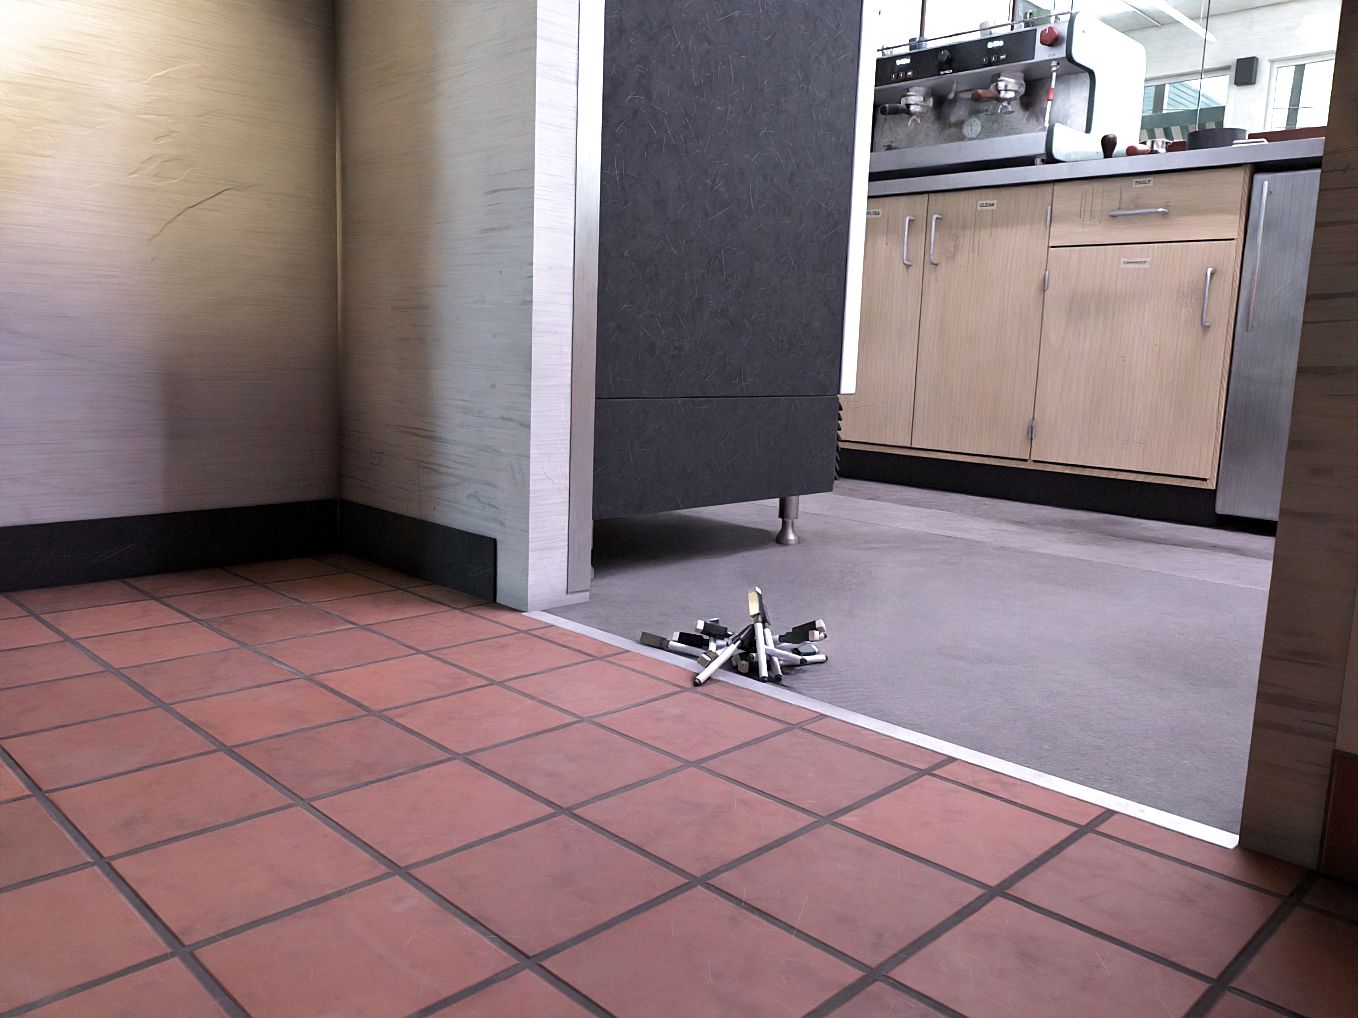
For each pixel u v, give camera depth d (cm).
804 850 85.6
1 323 154.0
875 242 321.2
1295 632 84.9
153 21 163.0
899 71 317.2
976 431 302.5
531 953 69.9
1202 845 89.0
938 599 175.4
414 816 89.2
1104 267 273.1
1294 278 243.5
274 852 82.2
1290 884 82.9
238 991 64.8
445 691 121.1
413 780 96.5
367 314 183.4
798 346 207.3
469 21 155.8
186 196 169.7
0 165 151.4
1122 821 93.1
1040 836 89.6
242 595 161.7
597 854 83.7
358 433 188.9
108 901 74.4
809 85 199.3
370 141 178.0
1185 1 930.8
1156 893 80.7
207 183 171.8
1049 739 112.6
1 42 149.5
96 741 102.9
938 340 308.7
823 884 80.3
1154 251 264.0
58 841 82.7
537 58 145.9
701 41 178.2
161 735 105.0
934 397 311.2
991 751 108.6
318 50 181.8
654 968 68.7
